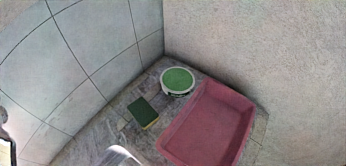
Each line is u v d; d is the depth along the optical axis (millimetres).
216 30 340
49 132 261
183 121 372
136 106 394
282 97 286
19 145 158
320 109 146
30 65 155
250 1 196
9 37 82
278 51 223
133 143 356
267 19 194
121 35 336
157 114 375
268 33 218
